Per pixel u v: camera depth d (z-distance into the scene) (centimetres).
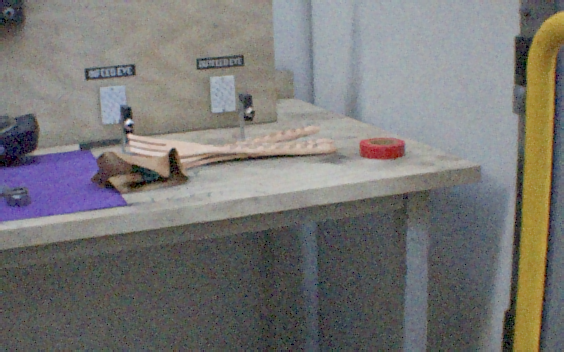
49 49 125.3
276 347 172.5
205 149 111.1
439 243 129.4
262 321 180.7
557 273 103.3
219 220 100.7
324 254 177.2
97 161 101.2
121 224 90.6
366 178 101.4
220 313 176.5
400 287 113.8
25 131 112.8
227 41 135.4
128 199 96.0
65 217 89.5
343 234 165.9
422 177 103.3
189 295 172.9
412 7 127.7
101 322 167.2
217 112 137.1
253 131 134.3
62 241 88.7
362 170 105.5
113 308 167.5
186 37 132.8
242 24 135.6
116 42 128.9
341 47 155.3
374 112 145.7
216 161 113.8
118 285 166.7
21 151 113.7
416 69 129.3
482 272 118.1
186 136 132.4
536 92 94.0
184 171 101.2
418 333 115.3
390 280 147.9
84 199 96.4
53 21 124.5
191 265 171.5
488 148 112.9
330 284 176.0
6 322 159.8
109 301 166.8
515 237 108.0
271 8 136.8
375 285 154.3
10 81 124.2
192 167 110.8
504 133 108.7
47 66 125.8
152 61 131.7
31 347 162.9
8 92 124.5
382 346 154.4
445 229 127.0
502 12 105.1
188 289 172.5
